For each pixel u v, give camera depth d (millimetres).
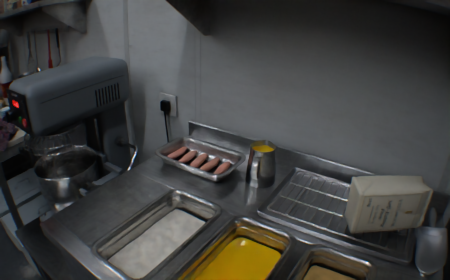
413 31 626
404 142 745
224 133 1058
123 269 633
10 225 1353
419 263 564
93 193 811
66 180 946
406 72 678
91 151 1130
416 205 596
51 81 821
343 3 702
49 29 1493
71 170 1188
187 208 837
